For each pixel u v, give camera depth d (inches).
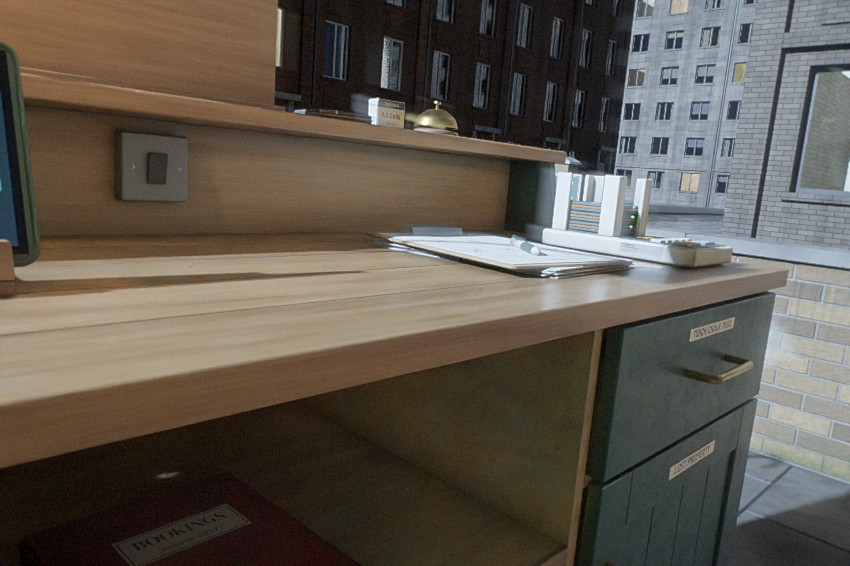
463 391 31.33
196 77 32.36
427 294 22.73
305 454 34.42
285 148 38.45
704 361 33.13
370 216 44.12
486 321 19.37
